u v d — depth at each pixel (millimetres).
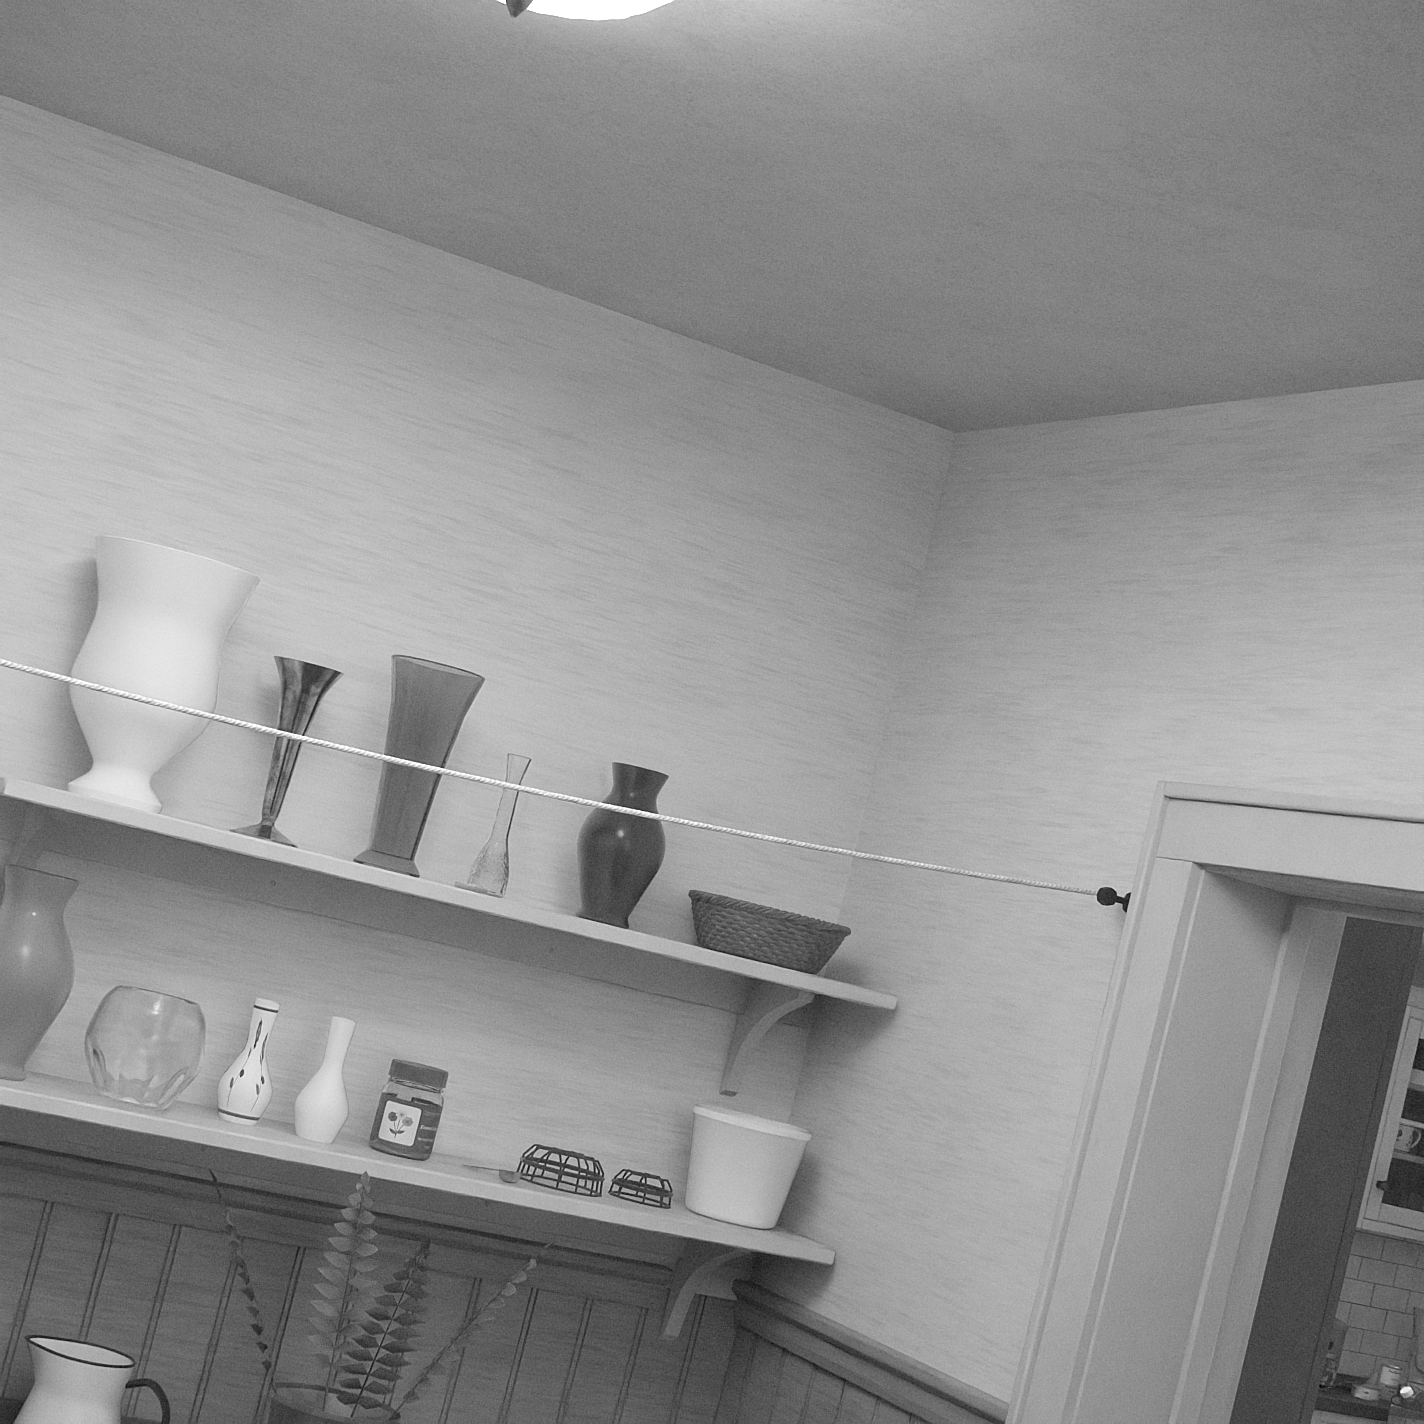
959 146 2550
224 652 3368
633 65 2545
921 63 2348
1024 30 2209
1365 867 2808
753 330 3504
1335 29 2047
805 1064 3741
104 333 3289
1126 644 3324
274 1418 2989
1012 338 3220
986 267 2941
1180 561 3269
